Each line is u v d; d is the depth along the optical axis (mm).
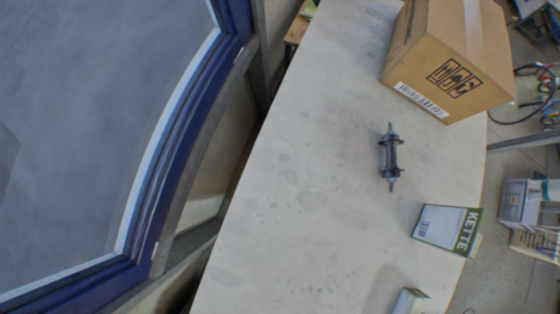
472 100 263
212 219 1561
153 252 493
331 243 335
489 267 1448
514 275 1393
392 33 422
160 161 456
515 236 1429
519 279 1374
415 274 314
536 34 2192
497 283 1395
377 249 329
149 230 448
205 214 1327
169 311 1110
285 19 1342
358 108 381
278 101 385
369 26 425
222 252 334
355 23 426
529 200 1362
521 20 1963
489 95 227
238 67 658
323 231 339
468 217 216
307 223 343
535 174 1616
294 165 362
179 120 475
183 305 1441
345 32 419
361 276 320
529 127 1775
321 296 314
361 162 361
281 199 351
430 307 295
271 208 349
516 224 1346
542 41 2160
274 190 354
